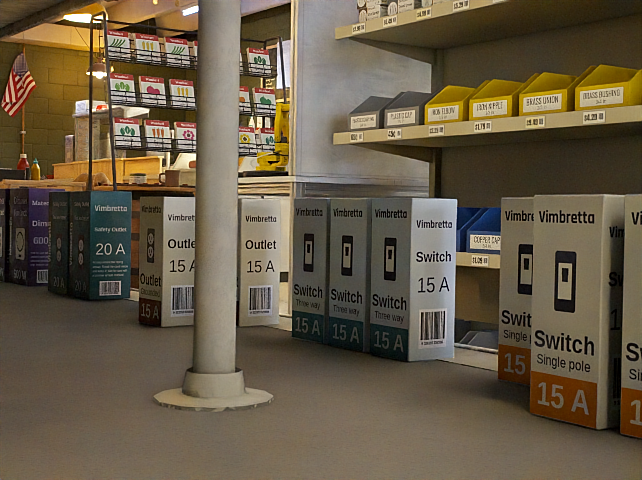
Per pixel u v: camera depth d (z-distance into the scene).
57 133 13.368
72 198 1.134
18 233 1.286
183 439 0.441
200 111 0.524
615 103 2.225
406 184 3.386
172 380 0.592
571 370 0.487
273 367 0.647
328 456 0.415
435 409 0.518
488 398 0.552
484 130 2.525
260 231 0.873
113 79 4.427
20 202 1.280
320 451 0.423
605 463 0.412
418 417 0.497
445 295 0.694
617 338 0.479
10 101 12.846
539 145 2.932
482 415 0.505
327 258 0.761
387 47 3.147
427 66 3.415
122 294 1.116
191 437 0.445
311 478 0.380
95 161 10.155
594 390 0.475
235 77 0.525
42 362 0.653
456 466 0.402
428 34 3.001
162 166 9.620
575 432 0.470
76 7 1.093
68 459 0.403
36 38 12.762
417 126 2.736
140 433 0.452
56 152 13.367
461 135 2.609
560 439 0.454
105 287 1.104
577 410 0.484
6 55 12.947
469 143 3.071
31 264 1.263
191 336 0.798
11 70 12.919
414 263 0.677
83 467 0.391
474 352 0.728
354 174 3.247
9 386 0.564
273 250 0.882
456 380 0.609
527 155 2.971
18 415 0.487
